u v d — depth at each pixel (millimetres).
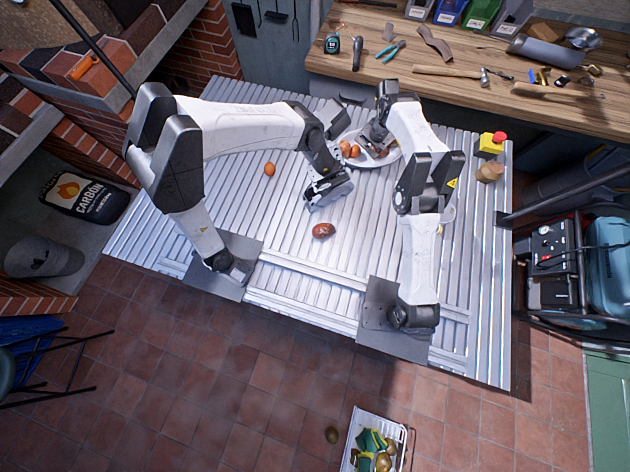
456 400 1232
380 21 952
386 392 1248
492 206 703
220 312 1398
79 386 1274
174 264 611
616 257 948
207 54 1538
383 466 1035
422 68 825
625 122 758
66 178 1495
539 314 1116
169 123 203
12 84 904
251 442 1181
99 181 1529
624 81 820
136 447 1179
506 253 652
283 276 637
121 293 1443
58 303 1328
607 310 919
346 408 1225
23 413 1234
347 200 715
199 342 1345
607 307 920
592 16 913
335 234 690
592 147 1389
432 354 538
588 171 1233
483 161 759
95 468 1152
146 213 708
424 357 525
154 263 663
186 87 1835
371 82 871
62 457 1169
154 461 1159
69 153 1331
